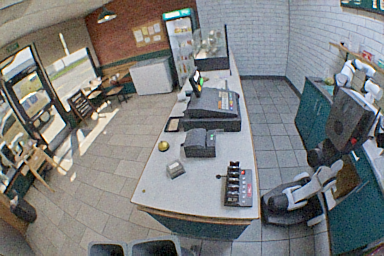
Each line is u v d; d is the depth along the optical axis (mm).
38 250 882
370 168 507
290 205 998
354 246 384
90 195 1743
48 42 2243
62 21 2442
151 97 3830
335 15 1001
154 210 704
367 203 446
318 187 881
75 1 1769
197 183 760
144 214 1491
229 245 1102
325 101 1200
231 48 3318
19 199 1148
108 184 1880
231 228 745
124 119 3212
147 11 3010
